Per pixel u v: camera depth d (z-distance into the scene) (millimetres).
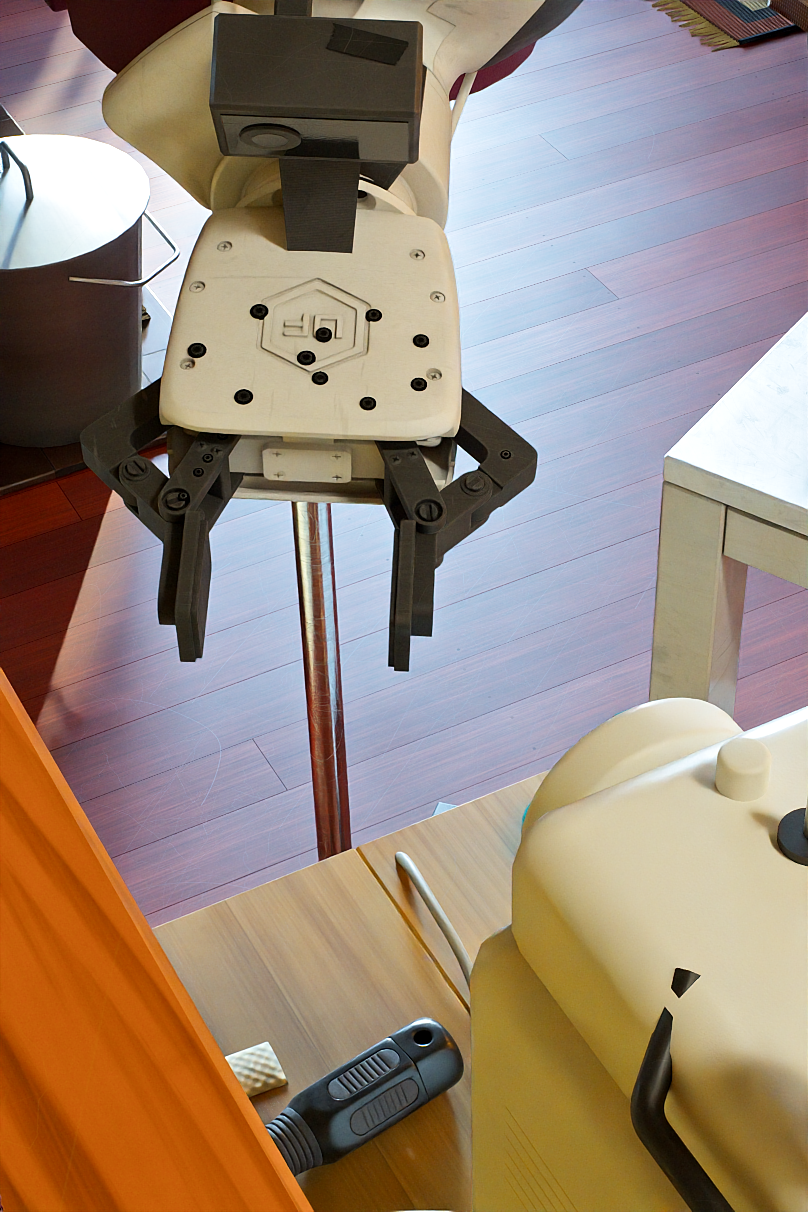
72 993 269
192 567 715
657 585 1163
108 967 272
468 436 761
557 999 581
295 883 948
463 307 2599
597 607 2195
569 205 2763
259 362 745
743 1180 509
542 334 2553
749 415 1131
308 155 736
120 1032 265
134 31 1034
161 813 2002
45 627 2196
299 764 2043
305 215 761
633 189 2787
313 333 753
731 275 2634
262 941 924
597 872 562
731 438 1117
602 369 2498
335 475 761
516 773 2027
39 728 2089
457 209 2763
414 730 2072
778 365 1163
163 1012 267
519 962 593
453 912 933
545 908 569
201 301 761
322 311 759
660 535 1141
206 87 773
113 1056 262
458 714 2087
